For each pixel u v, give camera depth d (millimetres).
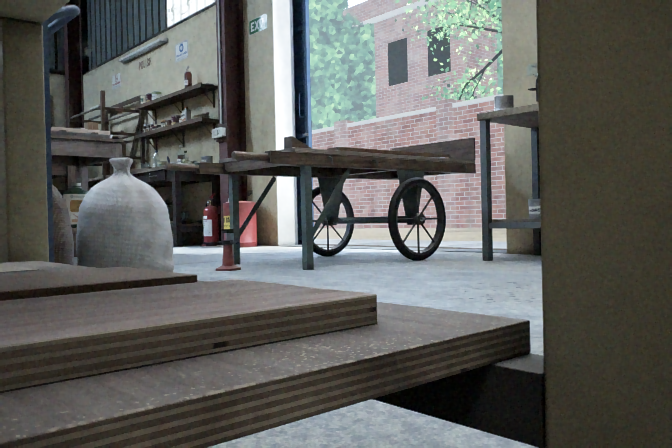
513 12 3781
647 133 284
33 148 1151
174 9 7315
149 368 273
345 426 728
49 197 1486
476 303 1713
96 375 263
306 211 2950
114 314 315
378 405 806
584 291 308
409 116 12693
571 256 313
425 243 5523
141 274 554
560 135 316
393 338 328
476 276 2462
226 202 5645
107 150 3938
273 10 5646
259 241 5879
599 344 303
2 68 1123
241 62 6023
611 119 296
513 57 3787
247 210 5594
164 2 7456
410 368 304
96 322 291
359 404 813
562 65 314
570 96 311
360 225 13852
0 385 239
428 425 725
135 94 7893
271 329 323
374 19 18219
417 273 2651
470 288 2065
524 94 3737
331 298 358
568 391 315
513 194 3808
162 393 233
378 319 390
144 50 7589
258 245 5844
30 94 1149
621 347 295
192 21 6752
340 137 14124
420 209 12526
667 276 279
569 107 312
